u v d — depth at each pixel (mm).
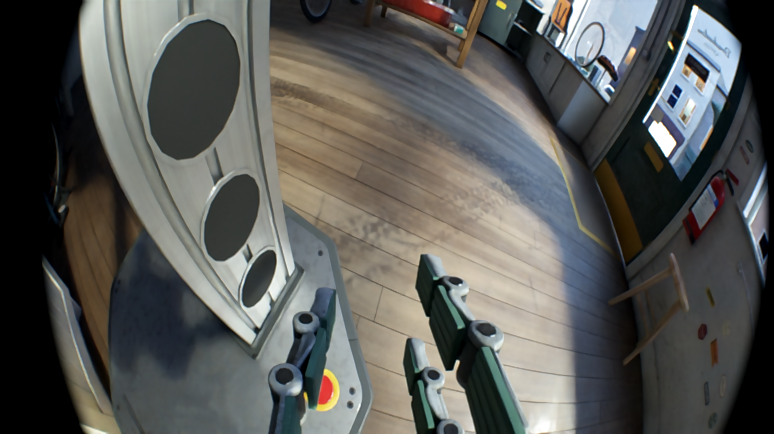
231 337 230
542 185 1192
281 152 747
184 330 200
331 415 230
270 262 219
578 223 1144
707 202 392
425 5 1574
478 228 845
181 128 71
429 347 571
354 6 2022
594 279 942
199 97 76
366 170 822
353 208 723
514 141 1344
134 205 52
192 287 109
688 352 390
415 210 796
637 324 877
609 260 1101
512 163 1186
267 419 198
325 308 121
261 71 113
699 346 315
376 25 1776
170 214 82
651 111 1004
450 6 3213
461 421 484
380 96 1112
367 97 1074
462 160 1034
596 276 962
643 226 1036
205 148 93
